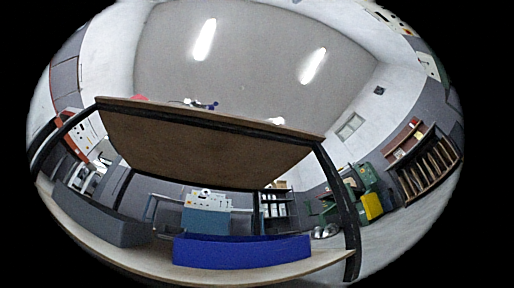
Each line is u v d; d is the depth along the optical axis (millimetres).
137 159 743
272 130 532
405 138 1155
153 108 434
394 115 1496
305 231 2312
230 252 187
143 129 520
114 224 135
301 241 240
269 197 2882
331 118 3241
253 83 2563
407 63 649
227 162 719
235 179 903
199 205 1759
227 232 1444
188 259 135
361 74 2061
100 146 4414
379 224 541
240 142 588
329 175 409
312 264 113
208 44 1809
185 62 2093
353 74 2118
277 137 510
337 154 2958
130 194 2030
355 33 974
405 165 1091
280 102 2928
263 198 2830
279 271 106
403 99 1215
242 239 407
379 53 1168
